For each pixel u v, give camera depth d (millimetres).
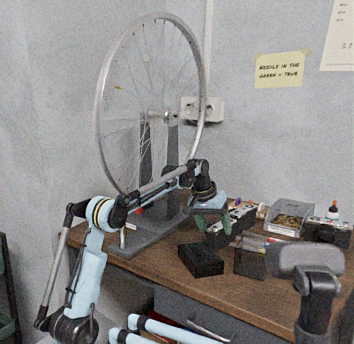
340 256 415
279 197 1405
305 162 1312
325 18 1163
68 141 1246
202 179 1016
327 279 390
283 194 1393
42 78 1121
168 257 1096
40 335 1541
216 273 999
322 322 399
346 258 1068
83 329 765
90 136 1317
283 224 1237
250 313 863
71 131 1247
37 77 1108
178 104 1562
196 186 1033
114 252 1121
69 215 787
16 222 1399
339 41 1155
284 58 1259
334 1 1138
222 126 1465
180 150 1622
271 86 1308
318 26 1179
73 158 1279
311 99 1245
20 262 1471
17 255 1470
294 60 1243
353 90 1169
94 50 1250
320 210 1329
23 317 1594
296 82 1257
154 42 1471
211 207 1049
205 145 1537
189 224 1298
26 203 1315
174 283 988
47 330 804
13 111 1198
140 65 1437
